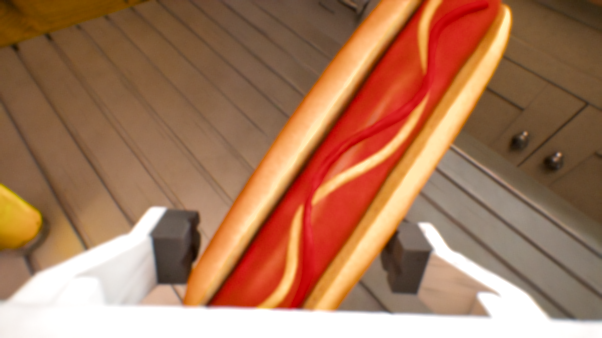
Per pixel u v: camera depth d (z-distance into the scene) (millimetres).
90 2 599
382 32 93
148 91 522
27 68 548
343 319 57
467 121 762
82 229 400
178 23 630
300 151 88
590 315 373
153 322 52
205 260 87
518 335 57
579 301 382
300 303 88
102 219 396
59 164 435
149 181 430
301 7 936
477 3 95
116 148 456
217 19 647
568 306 377
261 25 646
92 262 73
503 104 675
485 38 101
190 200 419
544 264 404
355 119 93
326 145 95
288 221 88
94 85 521
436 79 94
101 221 395
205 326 52
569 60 549
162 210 97
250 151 470
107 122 481
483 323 59
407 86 92
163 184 443
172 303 349
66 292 64
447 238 415
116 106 500
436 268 91
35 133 461
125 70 546
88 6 601
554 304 385
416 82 92
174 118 494
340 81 91
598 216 661
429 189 455
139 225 89
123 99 509
